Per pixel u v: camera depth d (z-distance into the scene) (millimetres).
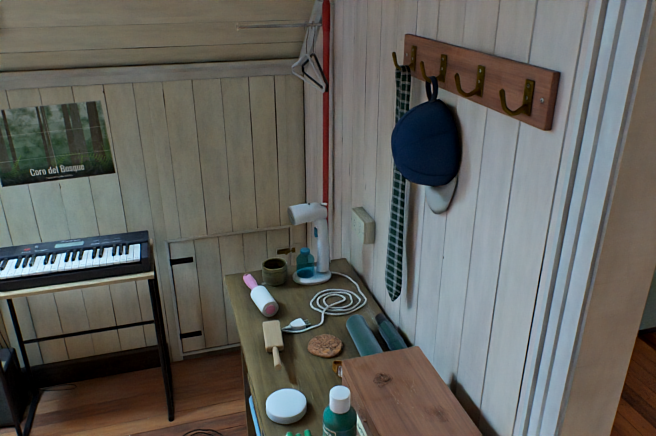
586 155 785
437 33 1195
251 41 2148
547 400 946
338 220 2101
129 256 2093
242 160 2420
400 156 1177
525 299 997
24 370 2499
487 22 1010
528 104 895
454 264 1243
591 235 799
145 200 2368
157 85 2202
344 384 1284
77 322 2498
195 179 2394
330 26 1910
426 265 1387
